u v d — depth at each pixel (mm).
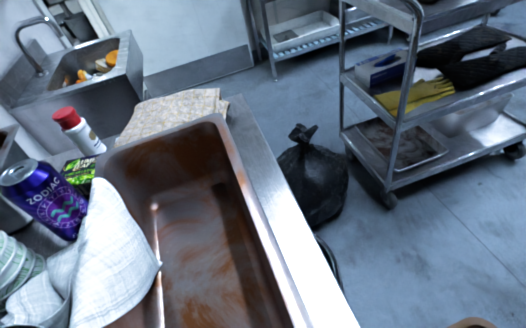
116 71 824
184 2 2118
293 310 203
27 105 781
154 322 310
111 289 255
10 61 859
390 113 1049
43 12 1141
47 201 358
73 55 1044
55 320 261
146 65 2324
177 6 2122
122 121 892
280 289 215
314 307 296
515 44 1215
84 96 810
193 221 400
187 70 2448
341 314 287
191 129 389
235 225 382
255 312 302
